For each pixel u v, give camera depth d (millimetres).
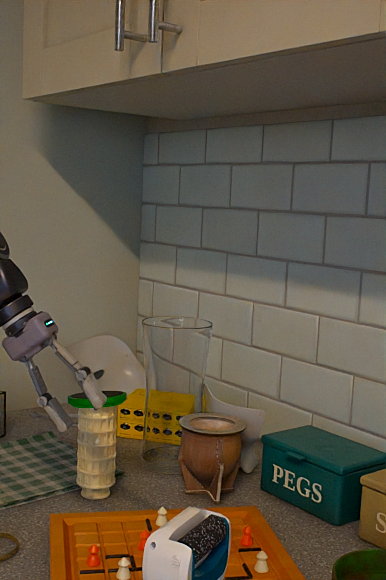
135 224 1513
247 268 1260
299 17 703
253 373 1260
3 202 1333
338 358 1105
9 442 1163
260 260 1234
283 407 1205
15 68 1312
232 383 1307
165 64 879
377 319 1044
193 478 1020
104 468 982
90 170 1433
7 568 797
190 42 839
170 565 499
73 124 1397
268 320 1223
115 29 884
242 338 1279
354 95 988
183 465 1014
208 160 1330
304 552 866
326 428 1131
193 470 999
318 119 1127
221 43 796
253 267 1248
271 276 1214
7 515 928
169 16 869
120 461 1136
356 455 973
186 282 1400
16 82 1317
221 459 982
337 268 1101
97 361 1482
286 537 903
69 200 1413
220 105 1157
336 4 666
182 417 1034
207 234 1342
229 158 1284
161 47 886
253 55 757
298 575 775
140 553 807
